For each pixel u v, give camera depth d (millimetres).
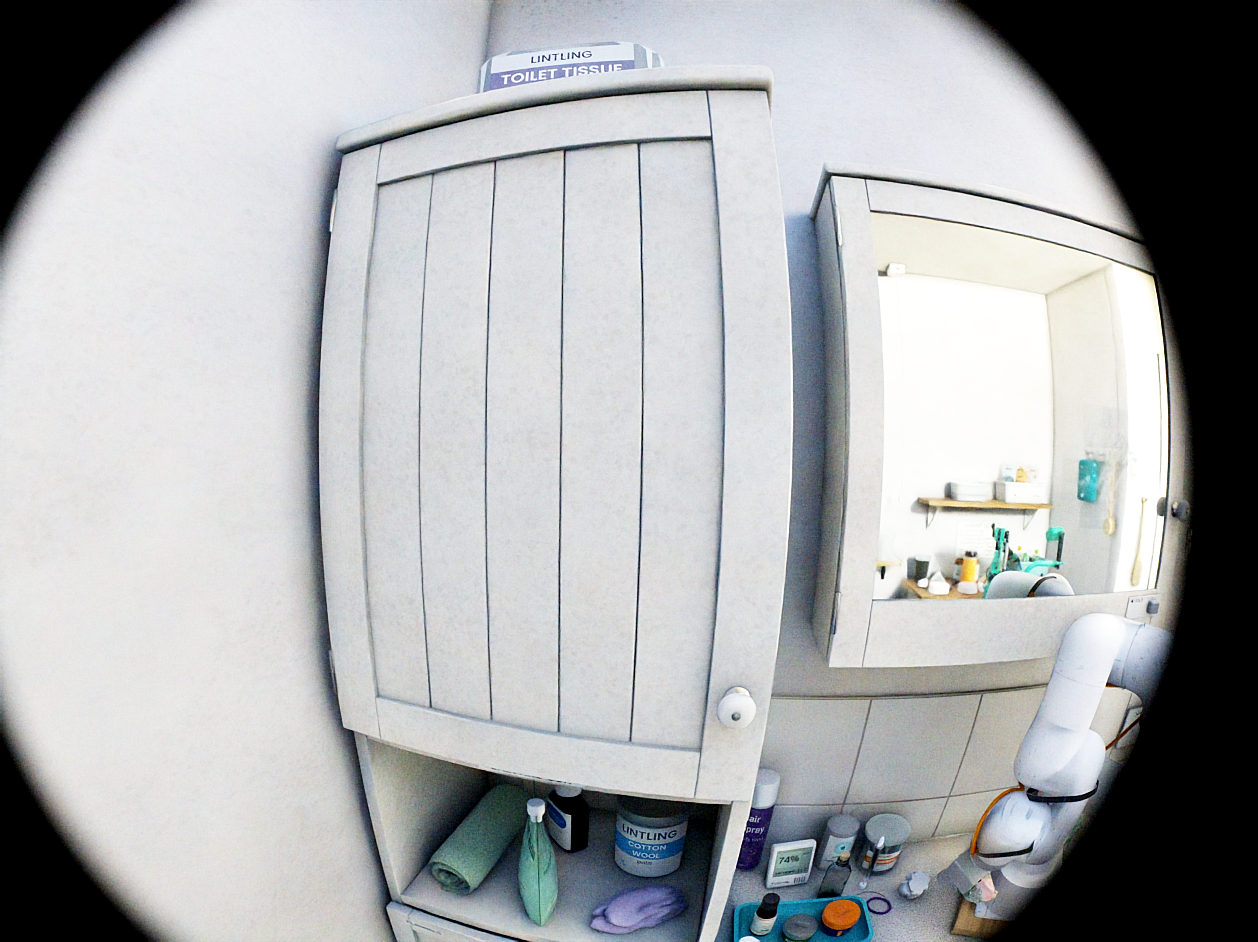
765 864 722
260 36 339
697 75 372
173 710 342
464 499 479
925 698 683
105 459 294
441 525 488
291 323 485
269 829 425
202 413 388
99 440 288
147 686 320
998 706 643
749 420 402
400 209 477
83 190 228
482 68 498
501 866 667
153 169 286
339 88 476
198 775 354
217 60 304
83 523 275
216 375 399
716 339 410
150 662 327
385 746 591
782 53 662
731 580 415
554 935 527
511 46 787
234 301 408
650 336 424
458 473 479
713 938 461
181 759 340
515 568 471
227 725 400
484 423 469
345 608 520
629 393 433
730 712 389
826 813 736
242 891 364
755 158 379
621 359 432
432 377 479
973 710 657
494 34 794
